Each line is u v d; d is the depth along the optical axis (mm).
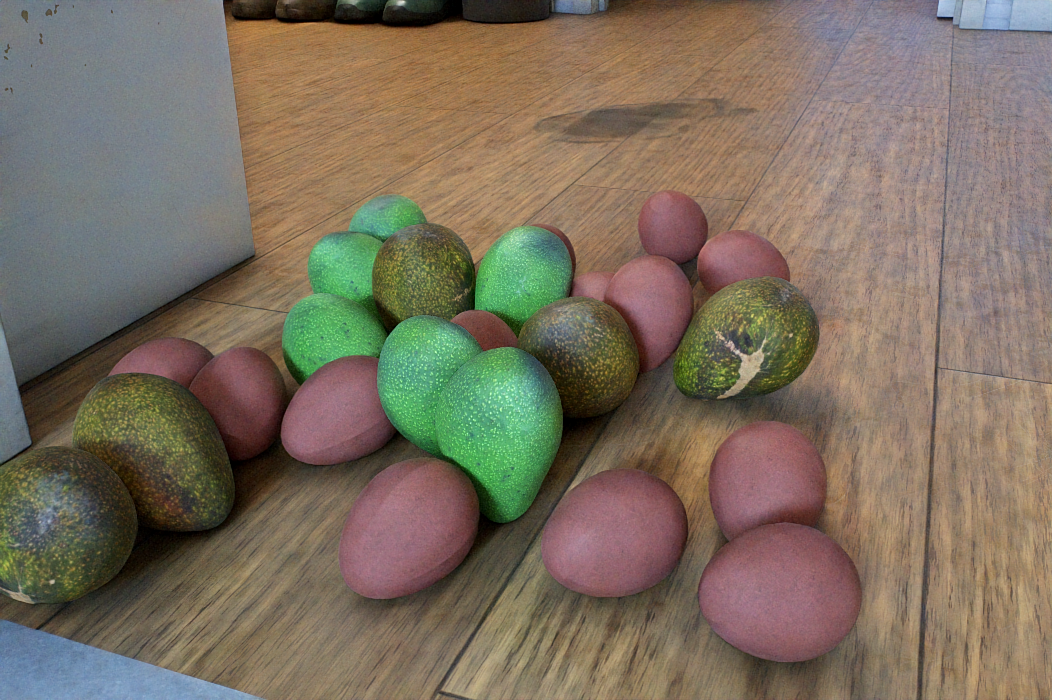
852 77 1680
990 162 1199
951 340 756
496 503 528
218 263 891
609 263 910
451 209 1058
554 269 694
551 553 465
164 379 546
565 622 480
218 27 846
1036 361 722
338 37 2142
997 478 586
